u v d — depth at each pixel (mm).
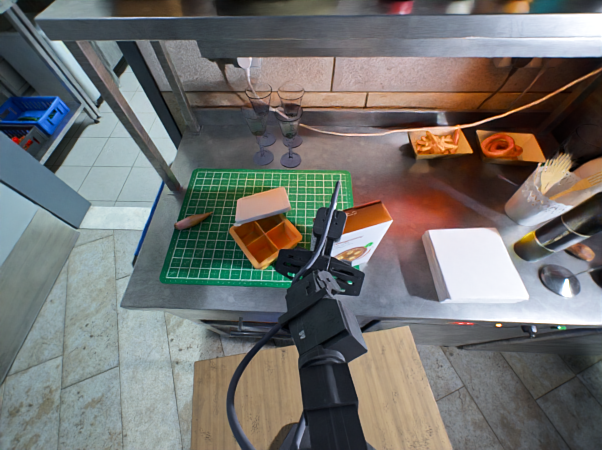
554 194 637
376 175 756
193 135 863
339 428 192
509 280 548
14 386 1279
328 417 199
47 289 1497
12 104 1997
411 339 548
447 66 734
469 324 704
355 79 777
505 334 835
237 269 615
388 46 446
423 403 491
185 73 784
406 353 534
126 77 2653
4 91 2070
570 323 540
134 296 591
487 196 708
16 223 1328
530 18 342
